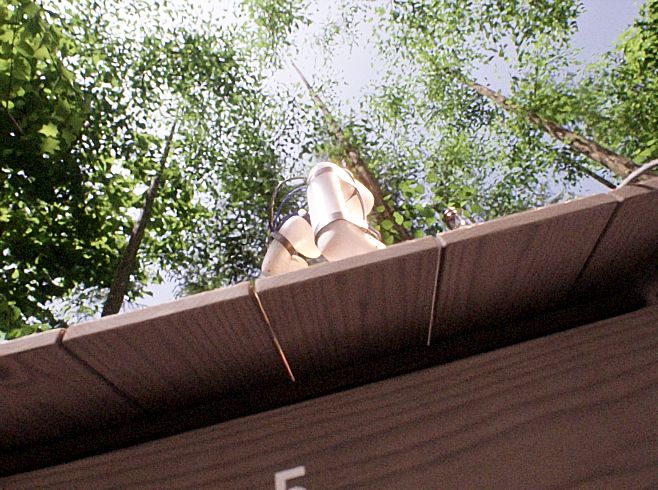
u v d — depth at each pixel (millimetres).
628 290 391
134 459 252
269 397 362
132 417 360
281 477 229
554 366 256
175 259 12064
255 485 228
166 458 250
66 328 4053
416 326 350
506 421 234
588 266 342
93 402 327
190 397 356
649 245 338
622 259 345
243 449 246
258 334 307
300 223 812
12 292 9671
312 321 310
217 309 274
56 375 290
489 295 340
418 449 229
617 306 376
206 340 298
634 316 275
